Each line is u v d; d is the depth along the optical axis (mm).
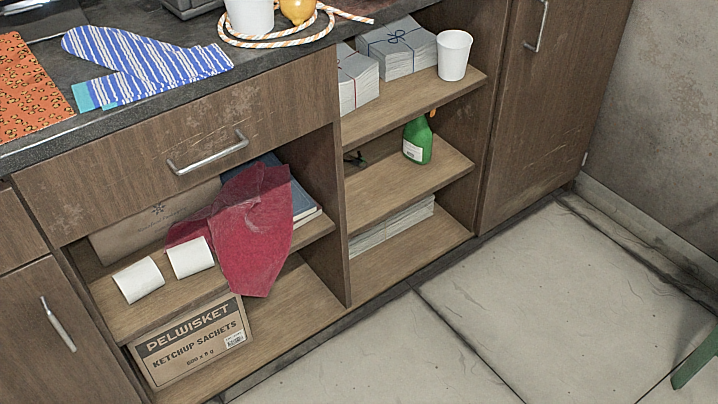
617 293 1718
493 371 1562
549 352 1594
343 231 1374
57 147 820
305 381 1555
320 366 1584
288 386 1547
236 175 1420
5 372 999
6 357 982
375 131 1271
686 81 1503
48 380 1068
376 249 1727
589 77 1598
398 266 1682
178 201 1328
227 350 1492
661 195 1718
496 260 1812
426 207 1773
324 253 1531
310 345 1628
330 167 1253
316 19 1003
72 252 1338
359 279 1654
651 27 1516
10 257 880
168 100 879
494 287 1744
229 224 1291
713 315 1658
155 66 902
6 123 827
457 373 1559
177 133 928
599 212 1936
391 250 1722
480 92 1447
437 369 1568
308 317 1574
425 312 1691
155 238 1347
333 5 1034
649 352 1586
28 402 1070
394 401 1511
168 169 957
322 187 1340
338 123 1158
